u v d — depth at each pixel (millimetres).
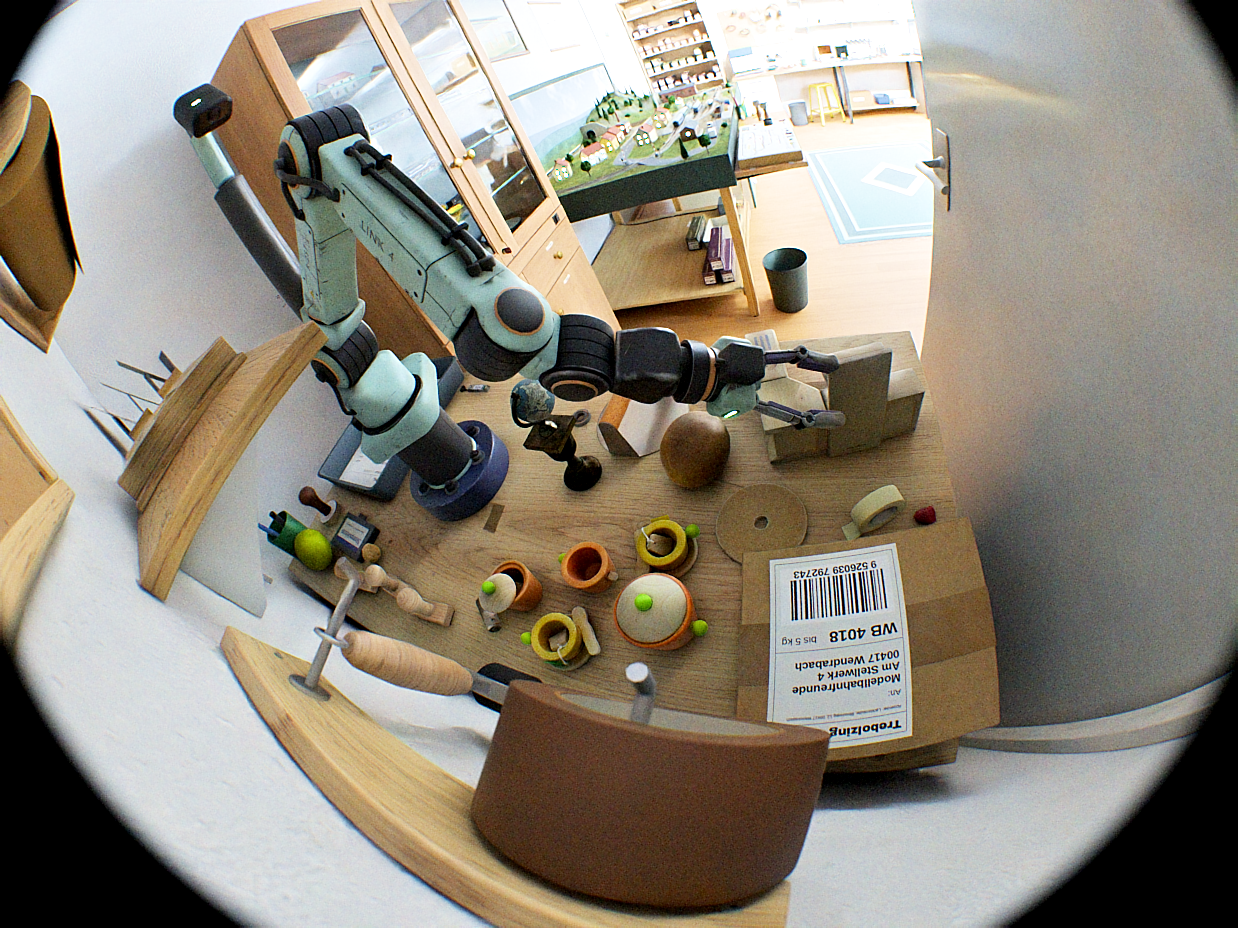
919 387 377
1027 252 345
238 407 168
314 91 920
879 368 349
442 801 75
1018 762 118
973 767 156
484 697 220
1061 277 280
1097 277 213
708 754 65
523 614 434
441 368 871
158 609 87
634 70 3882
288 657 139
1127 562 147
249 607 208
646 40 4069
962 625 188
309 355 212
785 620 251
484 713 315
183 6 347
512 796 64
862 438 418
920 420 424
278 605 308
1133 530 149
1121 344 188
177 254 620
